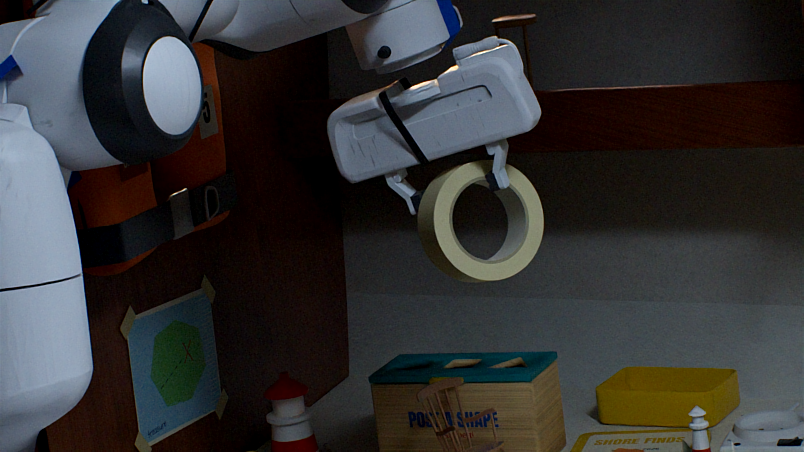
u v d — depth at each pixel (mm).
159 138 1355
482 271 1842
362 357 2746
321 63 2725
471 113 1811
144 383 2200
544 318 2579
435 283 2677
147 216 2049
